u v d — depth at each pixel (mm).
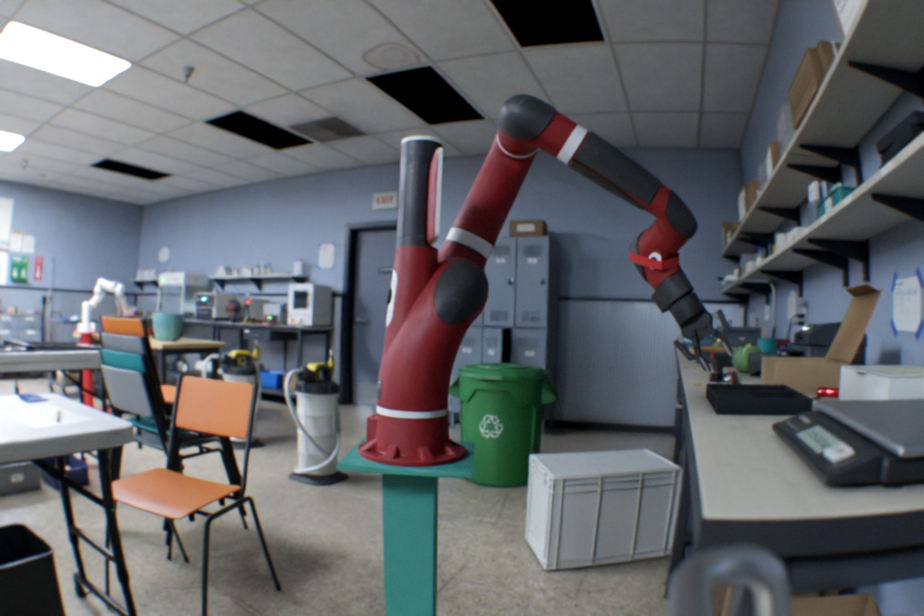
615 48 3078
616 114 4244
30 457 825
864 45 830
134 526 2020
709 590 202
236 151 5369
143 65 3023
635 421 4999
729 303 4687
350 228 6199
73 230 6481
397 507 984
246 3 2486
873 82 980
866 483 352
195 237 7246
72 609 1179
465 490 3196
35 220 5752
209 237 7123
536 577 2000
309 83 3745
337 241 6275
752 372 1332
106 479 1136
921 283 1027
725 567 227
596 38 2970
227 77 3479
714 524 334
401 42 3151
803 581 331
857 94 1077
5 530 972
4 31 1918
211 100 3882
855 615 764
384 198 6007
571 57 3278
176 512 1303
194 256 7238
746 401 743
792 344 1813
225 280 6962
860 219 1174
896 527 276
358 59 3382
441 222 5796
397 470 915
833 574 321
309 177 6467
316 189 6418
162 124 4280
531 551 2274
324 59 3348
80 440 971
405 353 970
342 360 6167
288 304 5939
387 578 983
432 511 983
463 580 1969
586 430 5120
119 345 1853
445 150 5549
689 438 648
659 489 2131
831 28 1473
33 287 5786
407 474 915
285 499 2781
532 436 3324
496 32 3001
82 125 3912
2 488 1827
